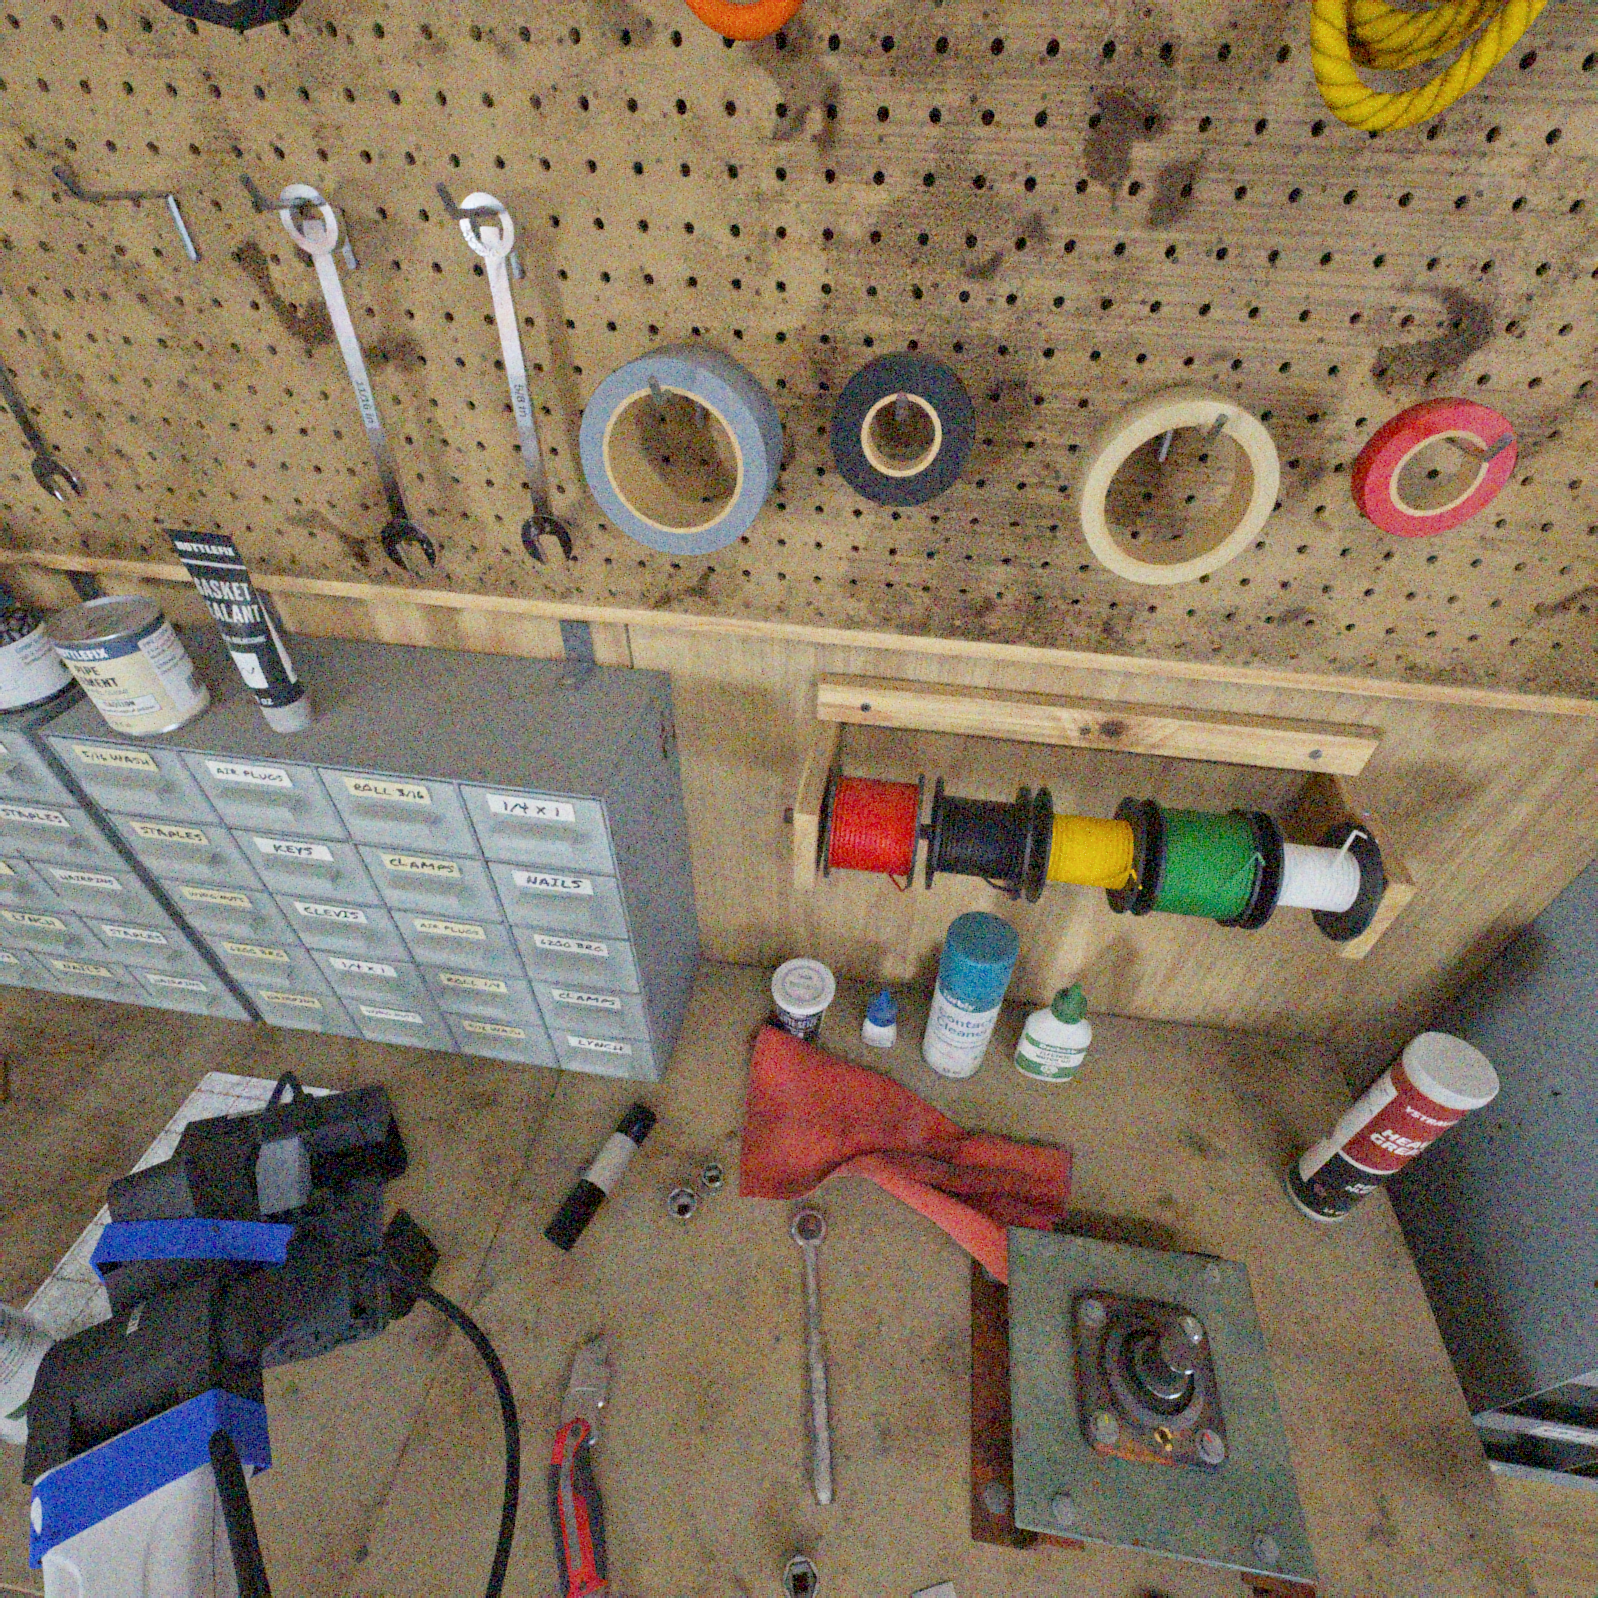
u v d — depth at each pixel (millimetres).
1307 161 384
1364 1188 679
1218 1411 567
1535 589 500
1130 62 370
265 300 496
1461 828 659
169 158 453
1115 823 581
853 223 426
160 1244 414
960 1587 548
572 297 470
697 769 740
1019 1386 584
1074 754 666
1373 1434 616
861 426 446
